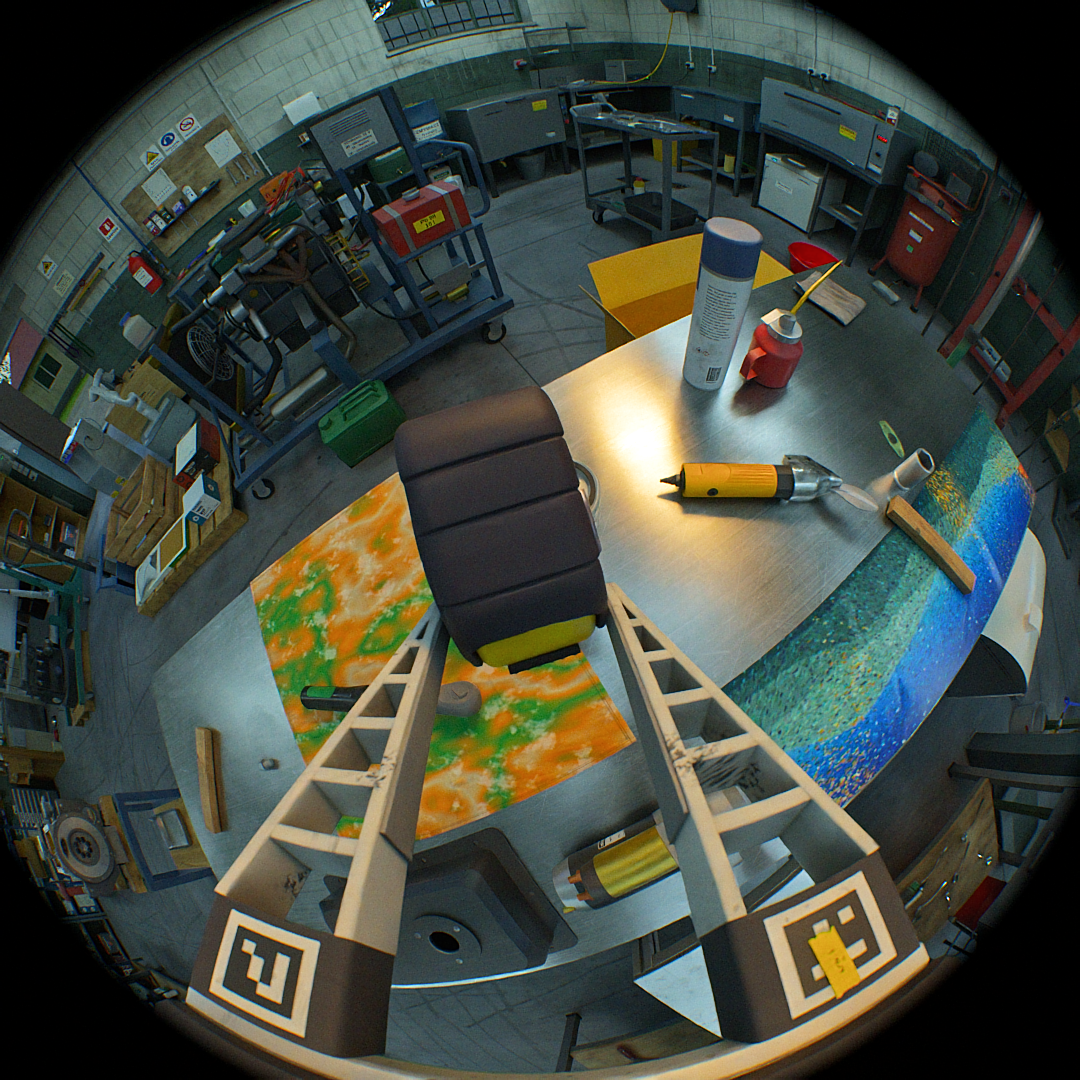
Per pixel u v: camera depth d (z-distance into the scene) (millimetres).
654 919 287
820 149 1036
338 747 69
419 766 74
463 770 389
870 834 755
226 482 1675
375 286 1395
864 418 425
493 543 90
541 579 93
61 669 1492
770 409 458
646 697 77
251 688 472
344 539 515
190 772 443
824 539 392
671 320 1390
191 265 1639
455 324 1531
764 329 415
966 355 1211
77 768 1516
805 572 386
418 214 1057
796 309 363
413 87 1477
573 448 492
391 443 1645
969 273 886
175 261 1658
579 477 387
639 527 443
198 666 506
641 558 432
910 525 348
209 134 939
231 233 742
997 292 266
